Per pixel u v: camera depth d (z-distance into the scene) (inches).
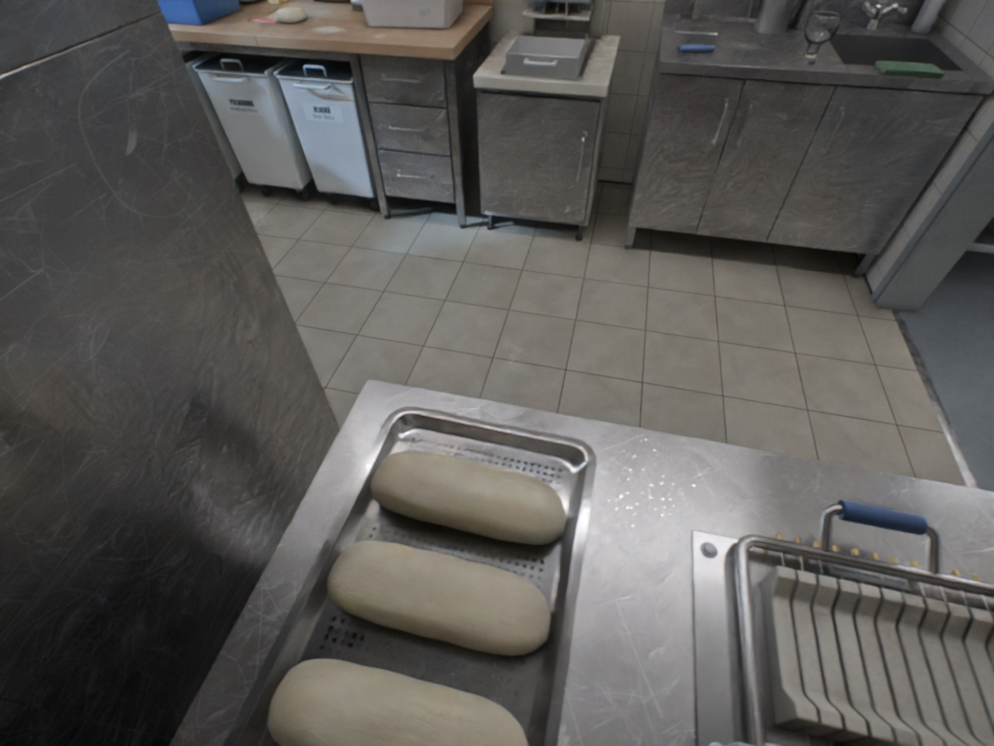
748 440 70.43
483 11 95.13
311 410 38.29
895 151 77.03
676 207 91.61
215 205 25.57
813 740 20.10
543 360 81.12
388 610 21.50
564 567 24.64
